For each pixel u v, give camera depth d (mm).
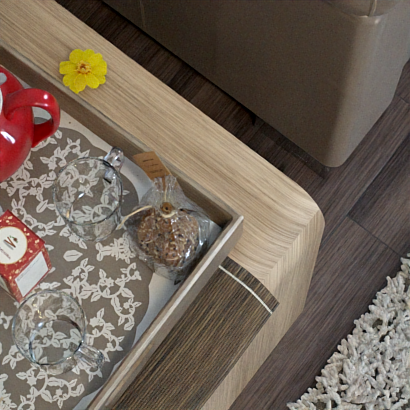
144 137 1378
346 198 1839
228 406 1628
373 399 1693
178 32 1782
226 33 1667
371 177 1853
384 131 1885
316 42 1508
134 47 1943
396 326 1742
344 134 1681
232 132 1883
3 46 1356
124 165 1349
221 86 1828
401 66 1703
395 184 1848
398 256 1801
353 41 1445
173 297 1238
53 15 1443
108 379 1207
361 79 1530
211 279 1307
